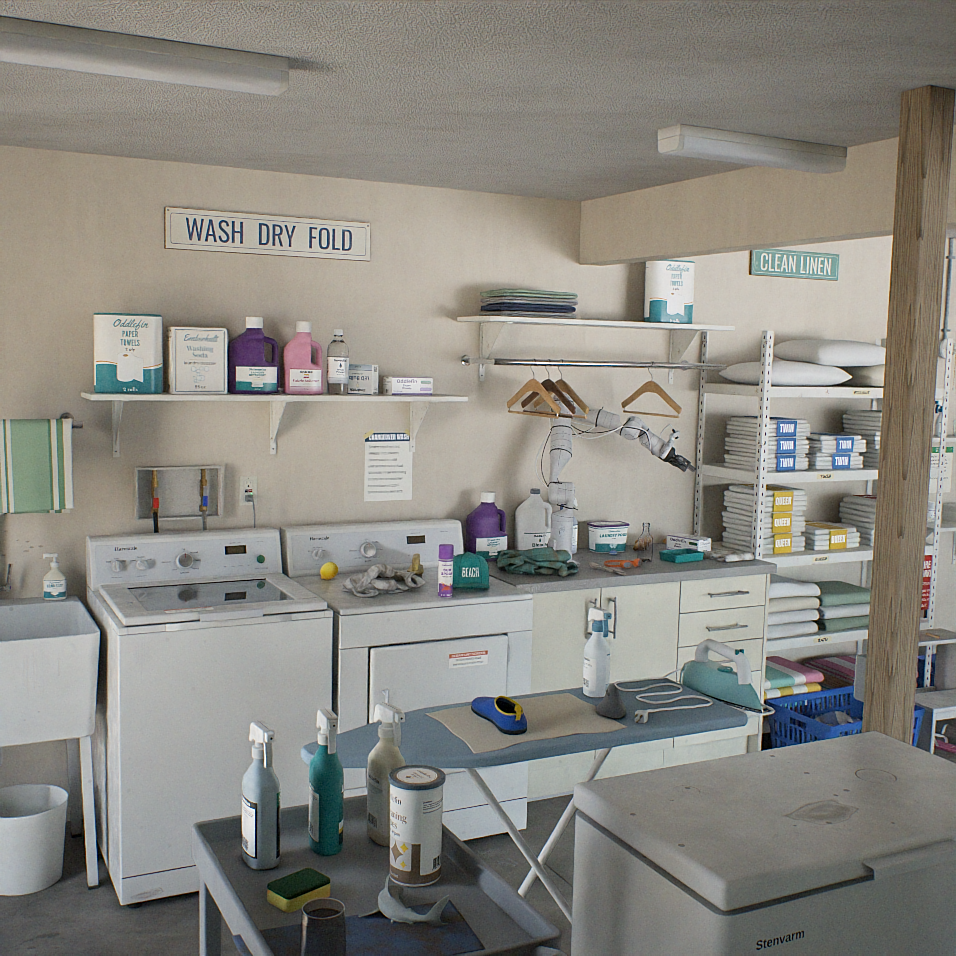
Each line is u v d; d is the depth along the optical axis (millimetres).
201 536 4112
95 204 4004
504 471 4865
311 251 4358
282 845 2167
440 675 3900
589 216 4838
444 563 3935
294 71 2723
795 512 5146
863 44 2366
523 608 4049
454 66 2637
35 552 4036
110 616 3557
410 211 4545
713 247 4096
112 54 2420
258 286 4298
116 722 3484
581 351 4976
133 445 4151
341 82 2823
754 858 2093
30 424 3685
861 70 2577
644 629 4572
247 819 2063
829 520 5748
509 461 4871
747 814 2295
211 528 4315
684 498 5317
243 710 3616
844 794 2414
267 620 3621
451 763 2499
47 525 4045
